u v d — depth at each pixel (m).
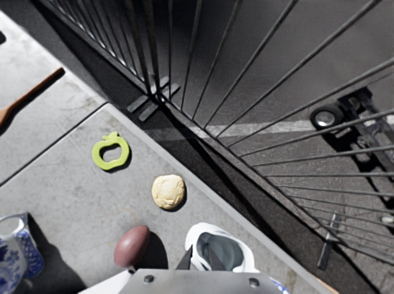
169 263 0.307
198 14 0.436
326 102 1.546
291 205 1.158
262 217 1.093
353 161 1.385
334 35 0.290
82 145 0.343
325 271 1.060
